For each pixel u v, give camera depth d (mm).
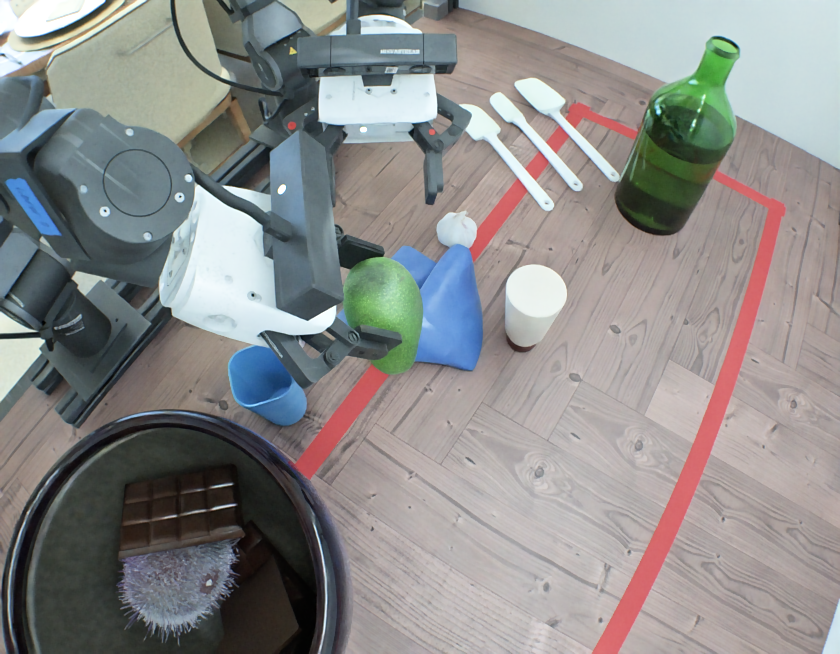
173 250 306
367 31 411
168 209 219
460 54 883
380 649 447
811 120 720
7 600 268
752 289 631
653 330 605
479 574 481
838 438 526
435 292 563
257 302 294
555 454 538
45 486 307
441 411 565
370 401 573
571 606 462
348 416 565
